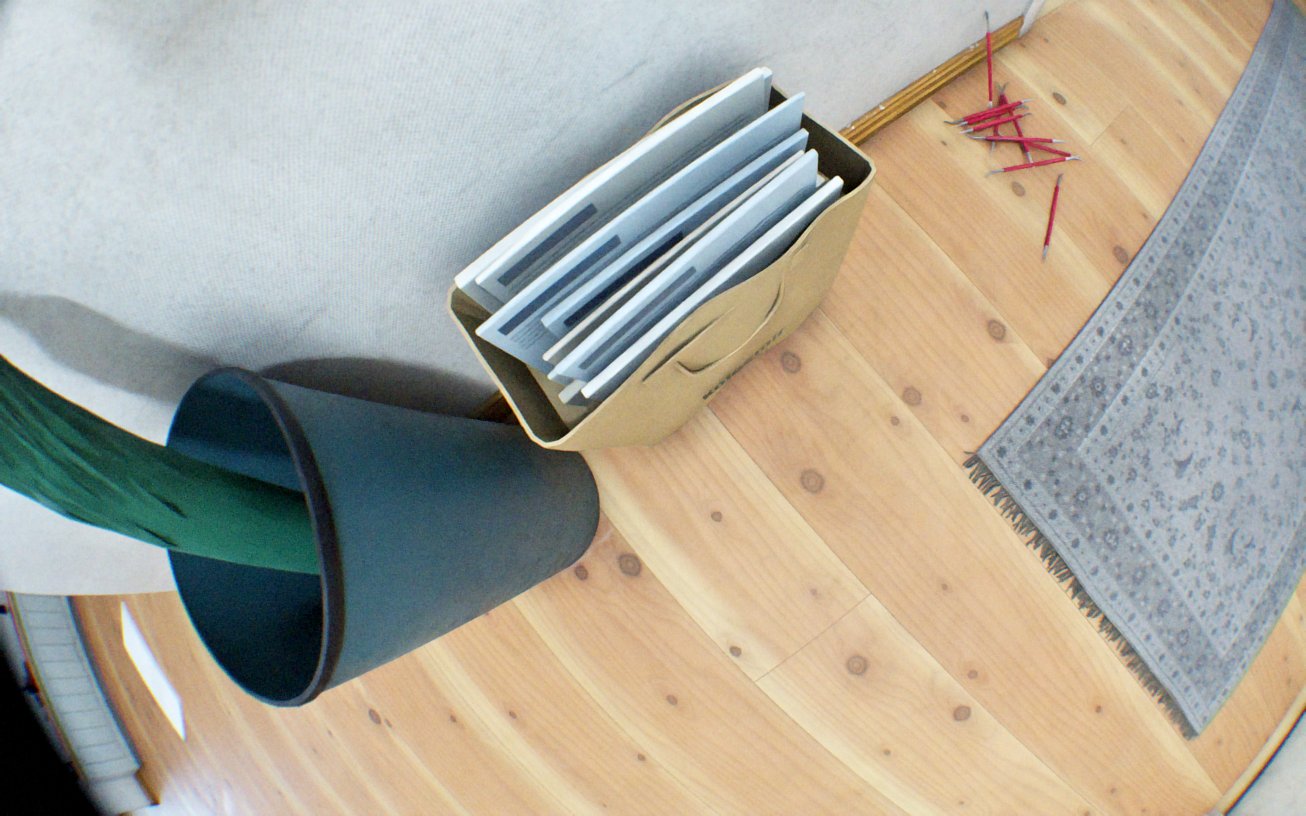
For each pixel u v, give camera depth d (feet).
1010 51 2.645
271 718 1.425
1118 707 1.628
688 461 2.017
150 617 1.418
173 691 1.222
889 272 2.242
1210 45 2.855
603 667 1.760
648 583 1.875
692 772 1.616
